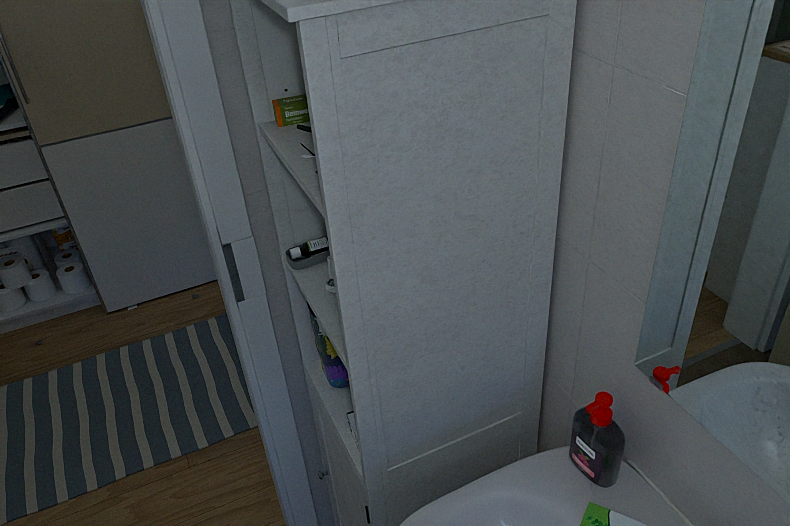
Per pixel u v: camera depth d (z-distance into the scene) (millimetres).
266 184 1193
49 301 2844
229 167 1174
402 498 1234
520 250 1030
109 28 2309
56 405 2438
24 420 2387
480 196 938
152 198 2687
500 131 895
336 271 890
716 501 889
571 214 1001
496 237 993
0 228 2598
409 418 1123
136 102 2472
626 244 903
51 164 2456
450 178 899
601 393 958
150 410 2387
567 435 1223
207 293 2950
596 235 959
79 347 2706
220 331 2721
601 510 971
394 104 804
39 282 2802
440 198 909
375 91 785
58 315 2877
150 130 2546
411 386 1083
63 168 2481
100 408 2411
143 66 2419
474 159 900
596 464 990
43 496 2113
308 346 1420
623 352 983
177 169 2670
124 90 2433
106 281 2785
